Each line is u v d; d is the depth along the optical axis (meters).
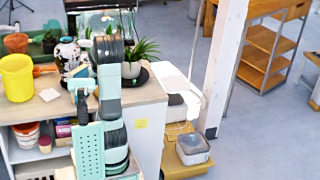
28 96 1.769
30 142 1.879
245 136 2.916
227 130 2.958
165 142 2.584
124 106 1.836
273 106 3.287
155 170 2.256
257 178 2.553
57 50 1.739
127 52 1.866
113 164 1.385
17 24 4.057
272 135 2.953
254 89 3.441
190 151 2.368
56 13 4.504
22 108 1.722
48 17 4.392
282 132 2.995
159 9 4.859
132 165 1.430
